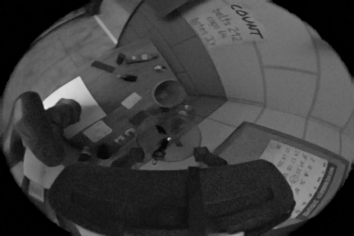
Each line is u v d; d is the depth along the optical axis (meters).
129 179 0.062
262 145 0.285
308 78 0.150
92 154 0.509
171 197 0.050
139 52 0.435
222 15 0.137
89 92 0.394
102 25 0.479
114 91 0.472
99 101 0.446
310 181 0.094
